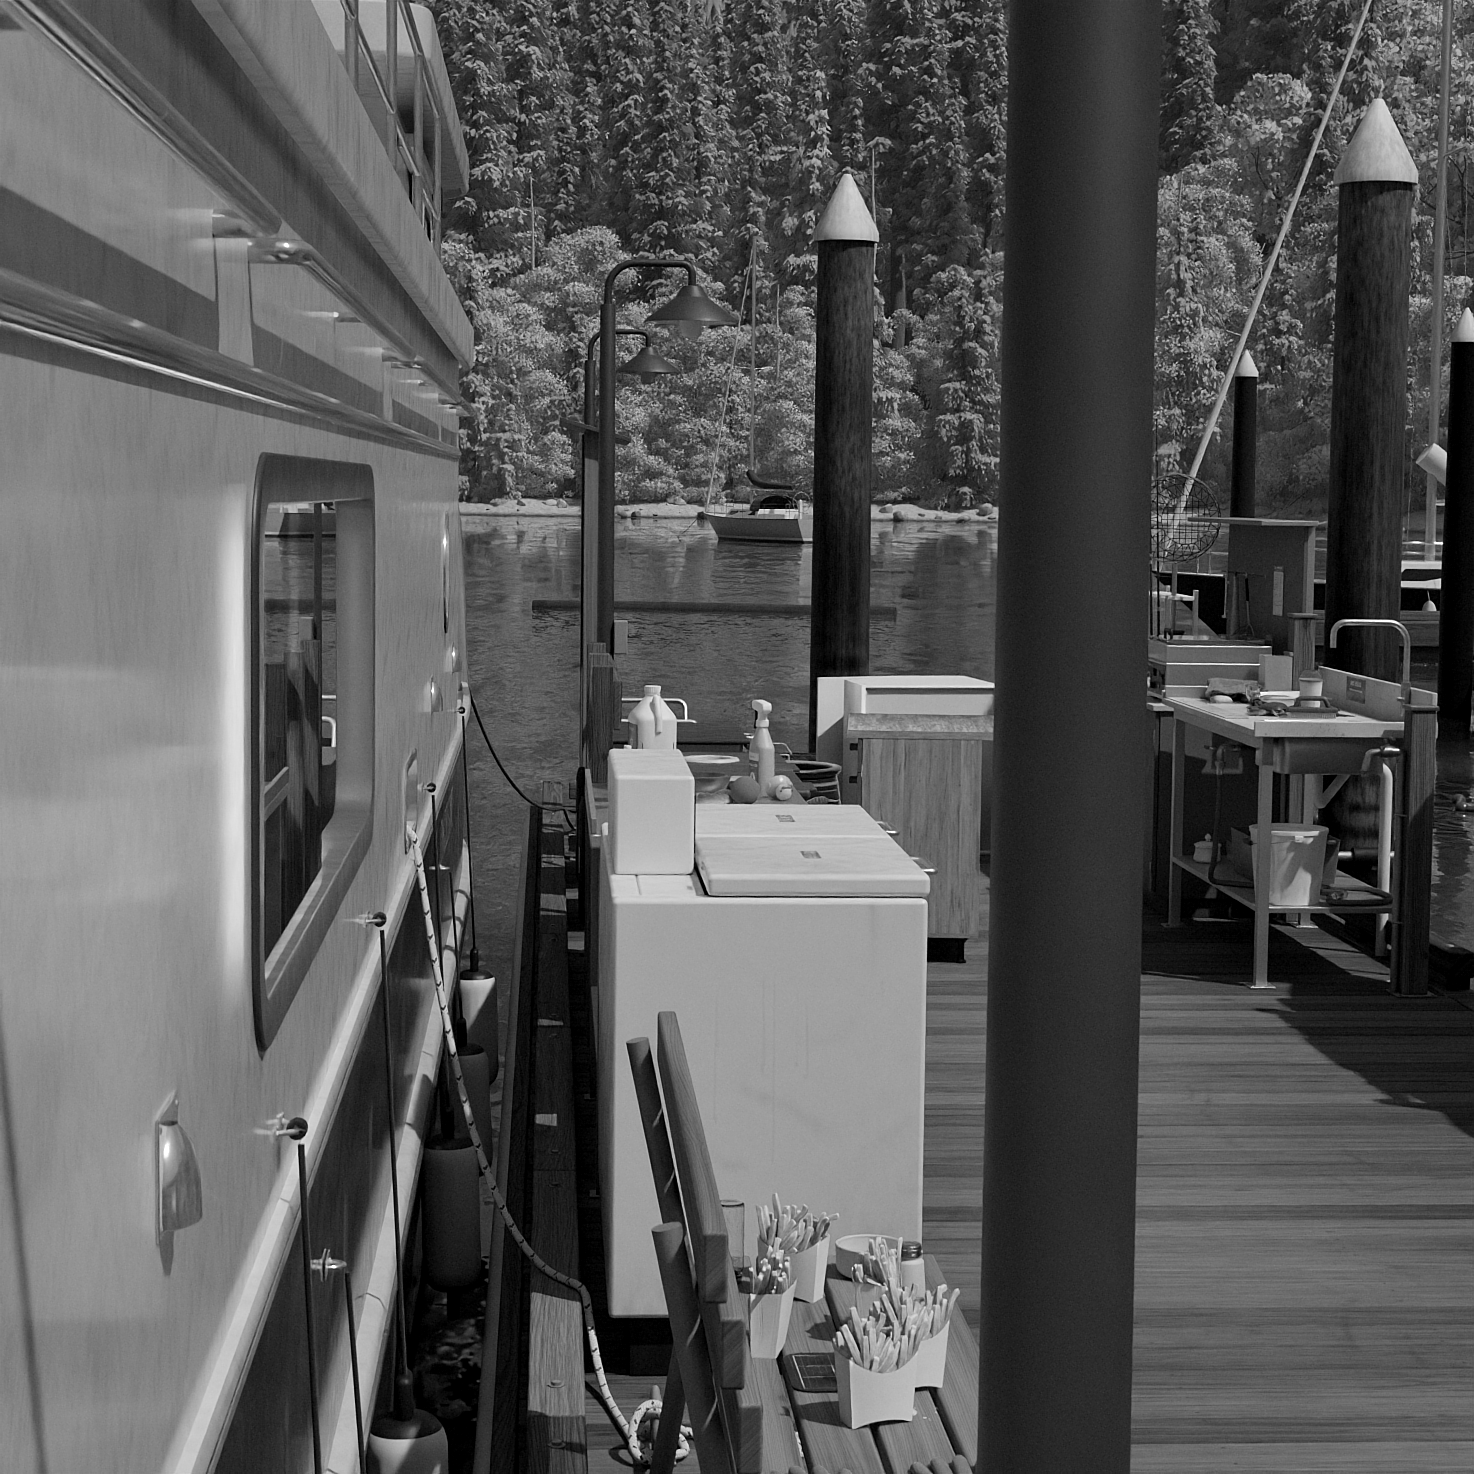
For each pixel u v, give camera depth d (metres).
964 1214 6.902
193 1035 2.476
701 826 6.296
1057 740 1.105
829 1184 5.575
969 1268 6.425
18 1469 1.666
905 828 10.508
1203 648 11.733
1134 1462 5.154
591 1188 7.111
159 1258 2.268
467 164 11.874
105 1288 1.991
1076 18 1.083
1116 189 1.089
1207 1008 9.706
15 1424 1.655
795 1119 5.560
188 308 2.408
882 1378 3.863
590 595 13.203
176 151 1.917
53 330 1.699
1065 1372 1.124
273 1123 3.209
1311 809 11.519
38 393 1.706
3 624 1.601
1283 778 11.639
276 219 2.515
